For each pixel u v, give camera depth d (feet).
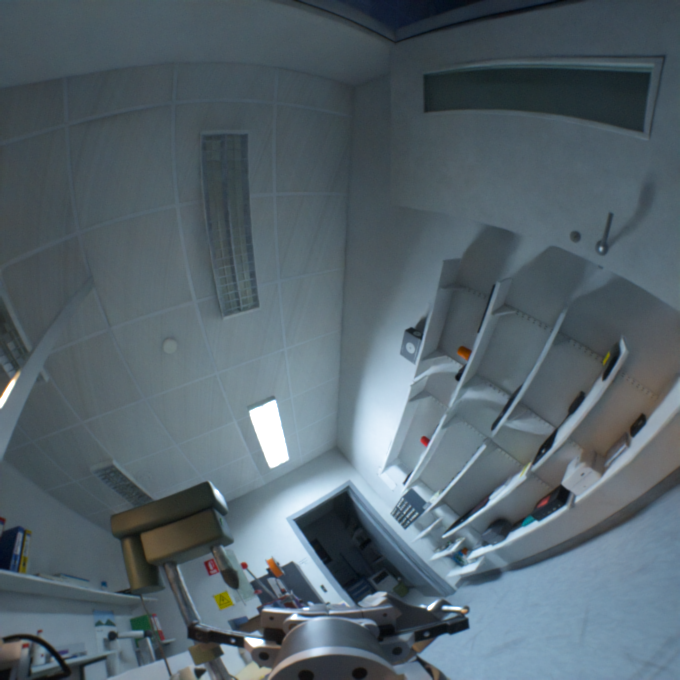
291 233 5.309
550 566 2.694
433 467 6.067
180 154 3.079
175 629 3.382
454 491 5.565
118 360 3.975
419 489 6.903
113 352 3.839
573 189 1.619
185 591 1.065
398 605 0.568
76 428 3.581
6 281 1.635
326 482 10.003
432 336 4.491
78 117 1.447
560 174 1.662
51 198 1.816
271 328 6.237
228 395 6.328
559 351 2.858
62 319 1.833
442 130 2.541
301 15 1.447
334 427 10.677
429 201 3.303
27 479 2.473
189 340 4.950
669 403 1.180
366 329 6.837
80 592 1.766
